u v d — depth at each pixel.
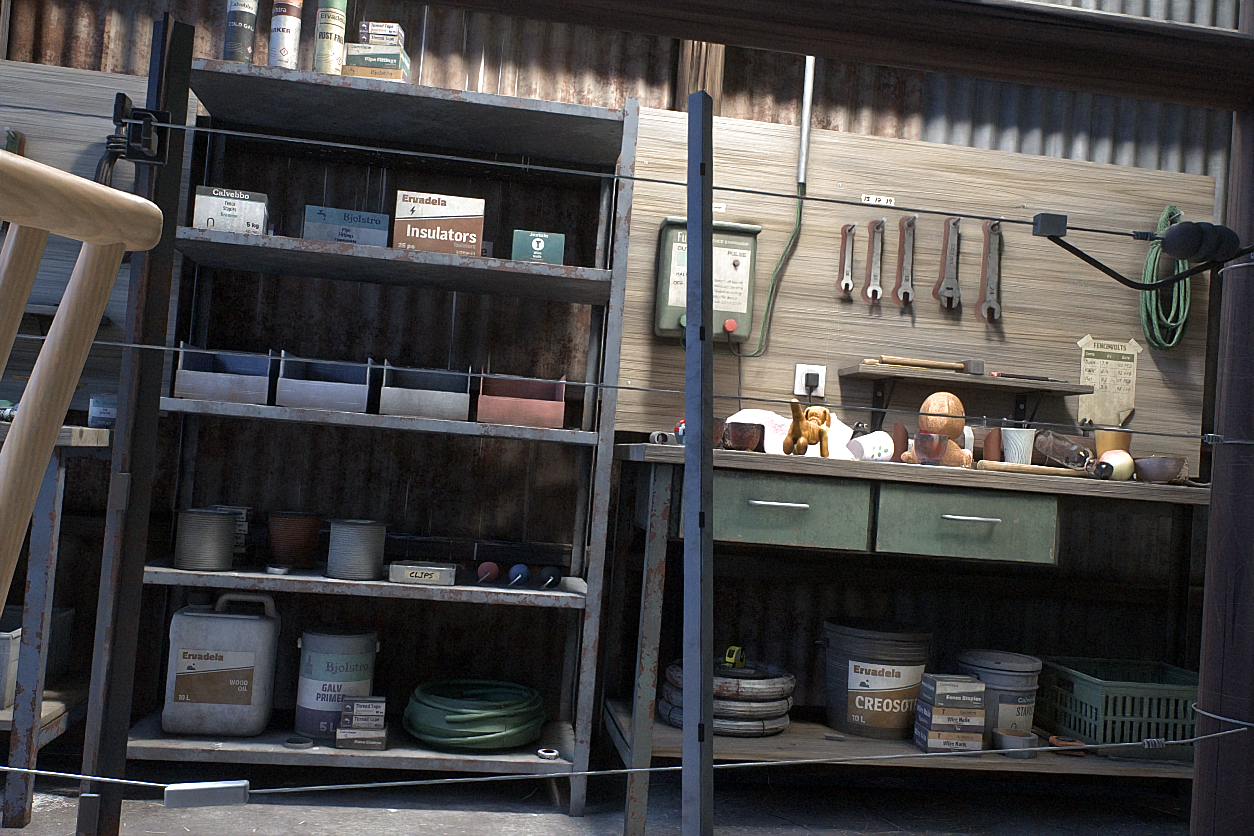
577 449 3.155
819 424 2.594
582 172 0.915
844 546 2.462
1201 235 0.975
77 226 0.606
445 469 3.091
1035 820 2.804
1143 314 3.156
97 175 2.756
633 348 3.002
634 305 3.006
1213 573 1.077
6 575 0.644
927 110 3.342
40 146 2.803
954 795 2.974
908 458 2.682
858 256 3.099
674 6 0.982
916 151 3.132
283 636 3.025
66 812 2.326
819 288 3.081
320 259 2.598
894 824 2.685
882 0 1.004
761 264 3.059
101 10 3.004
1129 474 2.597
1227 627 1.054
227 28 2.553
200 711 2.542
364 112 2.704
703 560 0.801
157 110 0.908
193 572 2.464
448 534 3.095
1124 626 3.368
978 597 3.311
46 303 2.743
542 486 3.144
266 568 2.604
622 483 2.964
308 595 3.047
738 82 3.254
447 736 2.569
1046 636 3.341
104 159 2.758
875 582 3.103
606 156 2.926
